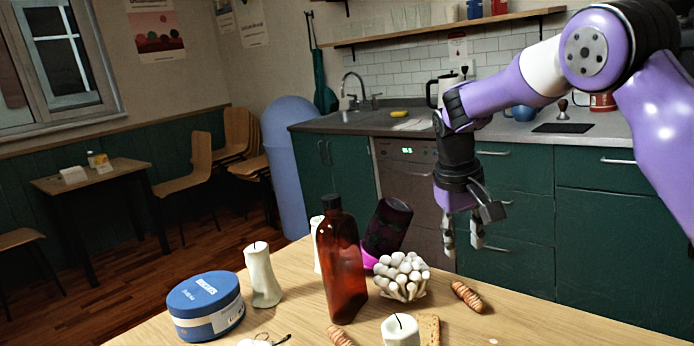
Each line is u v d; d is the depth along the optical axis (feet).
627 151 5.073
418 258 2.428
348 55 10.209
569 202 5.733
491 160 6.324
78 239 9.621
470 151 1.886
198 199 13.966
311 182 9.495
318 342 2.243
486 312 2.273
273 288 2.637
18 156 10.522
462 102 1.594
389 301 2.498
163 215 13.204
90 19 11.802
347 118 10.084
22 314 9.266
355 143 8.161
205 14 13.560
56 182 9.912
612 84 1.021
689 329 5.222
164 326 2.595
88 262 9.811
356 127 8.098
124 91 12.111
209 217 13.407
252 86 13.341
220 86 14.165
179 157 13.379
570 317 2.139
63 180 9.714
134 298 9.213
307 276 2.914
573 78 1.094
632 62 0.967
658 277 5.276
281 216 10.860
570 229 5.840
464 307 2.341
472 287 2.508
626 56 0.965
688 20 5.184
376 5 9.249
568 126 5.809
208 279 2.590
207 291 2.454
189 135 13.537
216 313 2.361
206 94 13.847
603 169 5.316
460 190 1.901
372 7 9.337
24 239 9.368
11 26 10.326
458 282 2.451
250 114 13.217
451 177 1.890
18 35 10.436
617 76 0.995
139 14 12.178
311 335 2.307
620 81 1.002
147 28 12.366
